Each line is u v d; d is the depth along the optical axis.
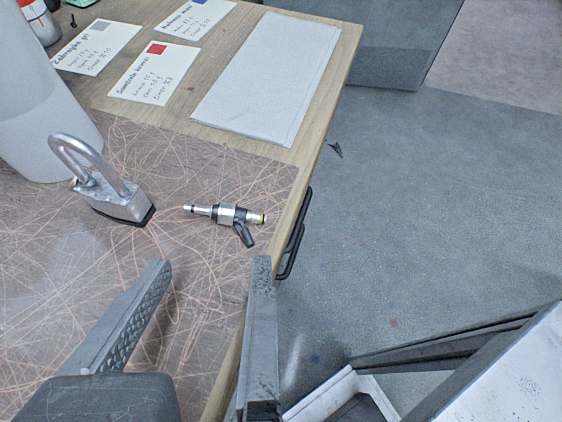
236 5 0.481
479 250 1.246
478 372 0.245
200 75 0.385
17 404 0.198
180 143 0.322
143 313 0.147
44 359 0.212
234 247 0.260
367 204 1.353
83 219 0.271
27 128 0.239
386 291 1.147
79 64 0.389
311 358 1.020
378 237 1.267
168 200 0.283
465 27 2.169
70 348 0.216
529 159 1.517
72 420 0.061
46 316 0.227
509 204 1.371
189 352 0.216
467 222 1.315
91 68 0.385
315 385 0.979
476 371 0.249
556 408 0.230
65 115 0.259
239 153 0.316
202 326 0.225
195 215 0.276
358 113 1.668
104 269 0.247
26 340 0.218
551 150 1.553
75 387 0.068
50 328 0.222
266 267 0.170
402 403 0.959
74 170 0.225
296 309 1.103
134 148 0.316
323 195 1.373
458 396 0.233
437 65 1.920
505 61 1.959
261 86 0.369
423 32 1.474
